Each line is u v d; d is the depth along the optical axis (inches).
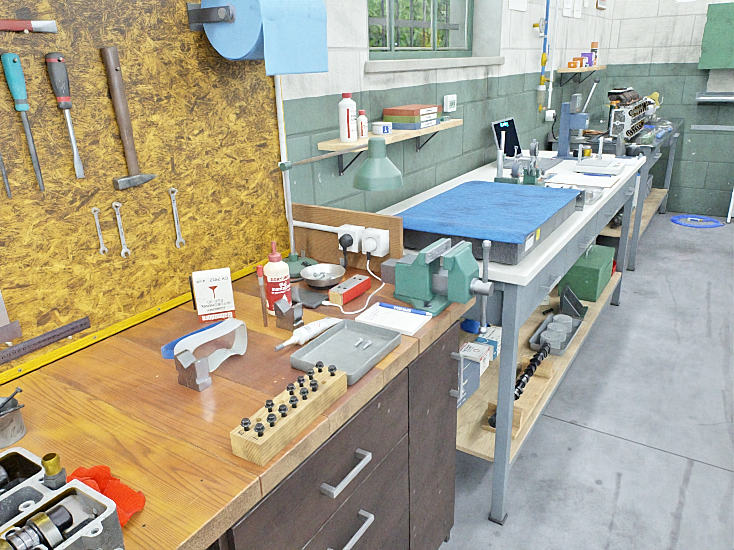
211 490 31.48
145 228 51.25
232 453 34.42
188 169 54.20
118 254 49.38
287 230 68.18
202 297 51.15
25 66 40.49
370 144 52.73
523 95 134.78
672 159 200.98
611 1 195.74
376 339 47.64
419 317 50.72
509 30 120.31
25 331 43.69
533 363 85.47
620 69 205.07
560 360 94.14
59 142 43.44
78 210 45.64
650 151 143.24
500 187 81.69
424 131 81.21
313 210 65.29
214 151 56.53
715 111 193.46
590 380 103.85
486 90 115.24
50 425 37.71
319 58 55.16
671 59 195.61
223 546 33.85
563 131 122.06
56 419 38.34
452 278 51.16
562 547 68.86
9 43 39.37
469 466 83.01
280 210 66.48
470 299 52.10
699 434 88.31
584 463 82.86
